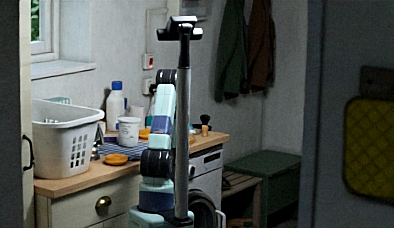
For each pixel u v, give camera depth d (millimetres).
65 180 3378
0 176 2383
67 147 3364
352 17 1508
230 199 5421
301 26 5542
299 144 5687
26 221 3262
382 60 1487
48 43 4312
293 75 5634
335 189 1581
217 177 4284
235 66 5121
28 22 3136
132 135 3931
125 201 3658
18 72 2393
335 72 1545
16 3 2348
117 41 4406
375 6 1478
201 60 5093
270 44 5473
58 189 3257
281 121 5741
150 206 3338
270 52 5449
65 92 4121
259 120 5787
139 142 4044
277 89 5721
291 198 5548
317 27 1552
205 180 4192
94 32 4243
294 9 5552
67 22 4296
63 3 4293
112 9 4337
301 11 5525
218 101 5314
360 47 1508
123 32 4438
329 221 1599
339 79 1542
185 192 3215
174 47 4842
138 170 3678
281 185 5401
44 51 4296
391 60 1477
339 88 1545
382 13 1473
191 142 4057
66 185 3309
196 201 4067
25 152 3213
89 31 4220
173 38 3161
